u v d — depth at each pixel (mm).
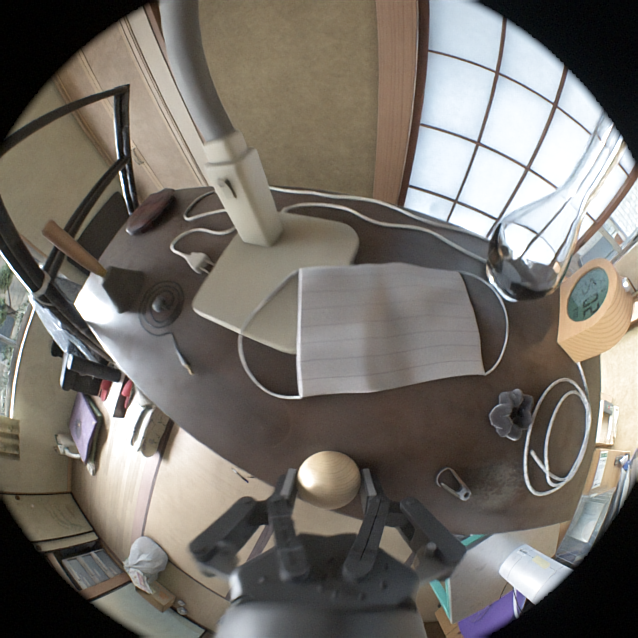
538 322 173
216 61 321
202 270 256
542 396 139
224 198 176
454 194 614
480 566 130
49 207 561
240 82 427
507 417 132
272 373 197
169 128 632
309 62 331
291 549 58
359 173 728
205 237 286
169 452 1023
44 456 600
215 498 896
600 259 88
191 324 229
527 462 118
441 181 596
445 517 119
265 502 104
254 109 550
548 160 251
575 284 145
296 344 187
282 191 304
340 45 251
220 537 63
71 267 962
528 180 366
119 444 1048
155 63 239
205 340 219
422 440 156
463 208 644
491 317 188
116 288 233
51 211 594
